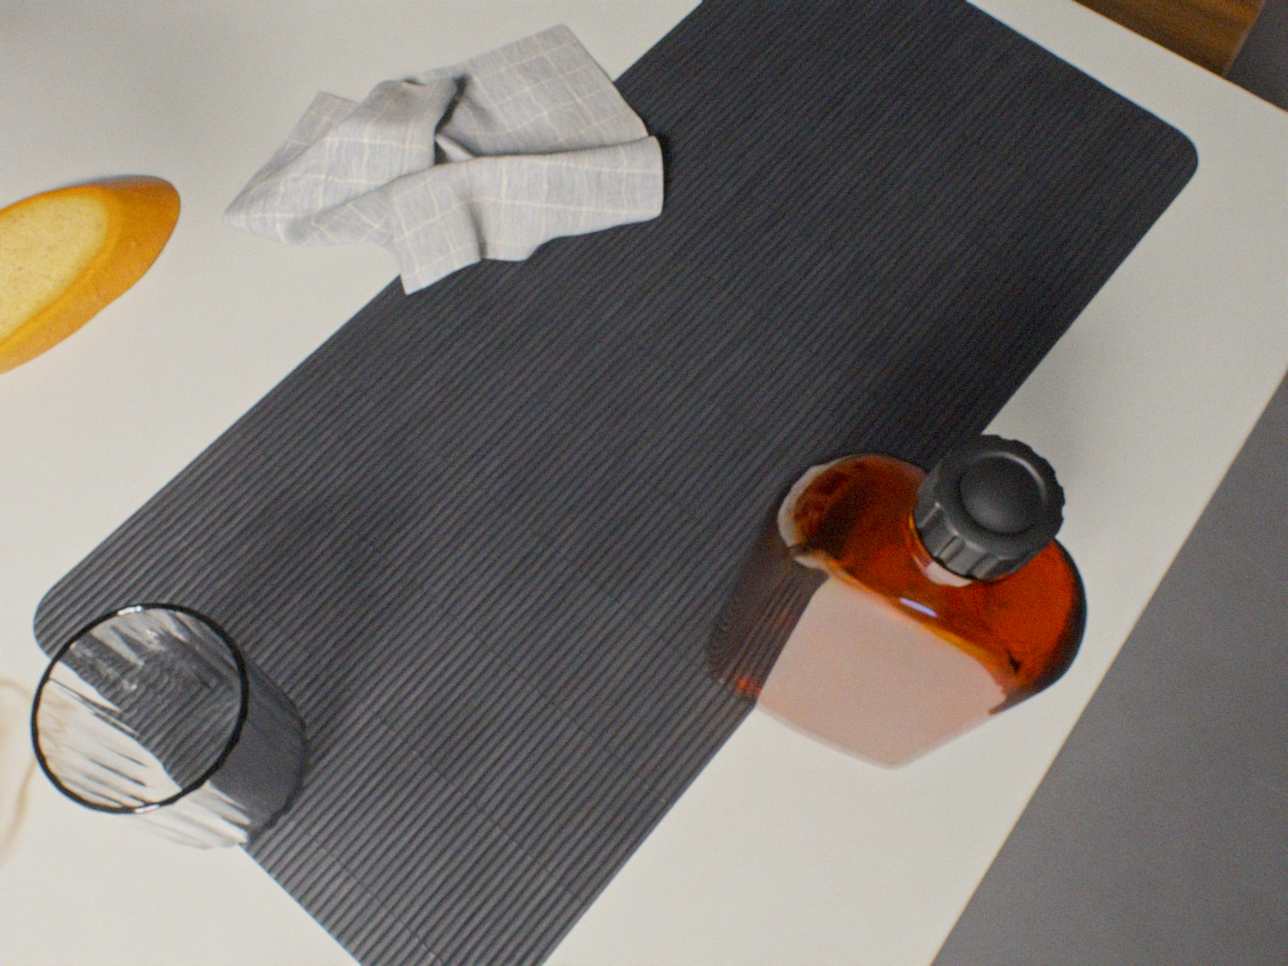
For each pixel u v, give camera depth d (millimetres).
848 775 481
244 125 602
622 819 469
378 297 559
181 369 547
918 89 613
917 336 556
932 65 619
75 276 542
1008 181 591
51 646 492
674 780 475
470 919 454
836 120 604
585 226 565
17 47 619
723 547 514
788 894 463
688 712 486
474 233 553
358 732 480
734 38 624
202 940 453
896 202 585
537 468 527
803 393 543
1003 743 487
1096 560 518
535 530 515
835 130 602
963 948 1154
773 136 599
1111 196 589
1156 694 1254
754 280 566
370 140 561
